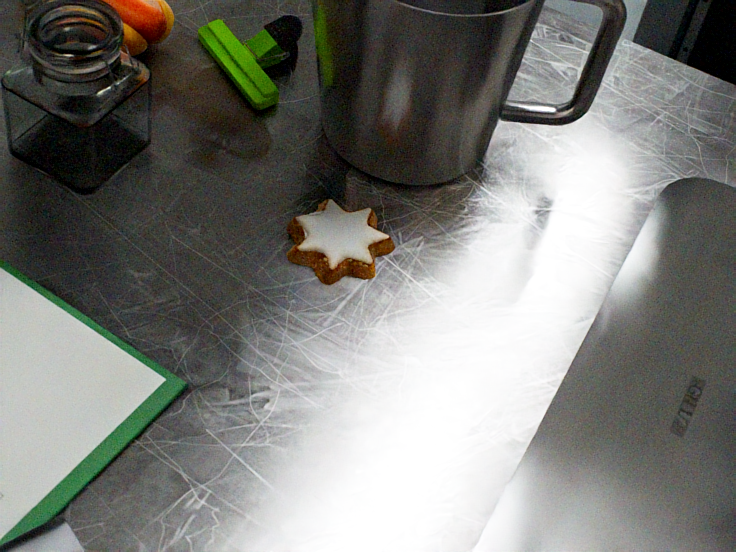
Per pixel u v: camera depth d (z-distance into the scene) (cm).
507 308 70.7
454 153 74.1
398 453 63.6
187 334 66.5
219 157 75.2
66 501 59.0
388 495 61.9
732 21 120.8
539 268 72.9
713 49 123.8
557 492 58.5
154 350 65.6
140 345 65.7
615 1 69.9
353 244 70.8
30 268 67.9
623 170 79.2
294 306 68.7
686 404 62.9
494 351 68.6
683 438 61.5
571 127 81.2
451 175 75.9
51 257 68.6
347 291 69.9
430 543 60.5
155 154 74.7
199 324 67.1
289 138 77.1
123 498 59.9
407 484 62.5
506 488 58.2
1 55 78.4
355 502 61.4
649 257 68.9
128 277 68.5
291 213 73.1
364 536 60.3
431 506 61.8
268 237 71.7
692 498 59.3
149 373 64.2
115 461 61.1
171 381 64.1
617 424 61.5
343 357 66.9
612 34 71.4
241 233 71.6
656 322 66.1
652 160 80.2
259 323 67.7
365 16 67.1
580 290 72.3
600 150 80.2
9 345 64.1
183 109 77.4
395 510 61.4
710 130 82.9
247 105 78.4
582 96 75.0
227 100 78.4
